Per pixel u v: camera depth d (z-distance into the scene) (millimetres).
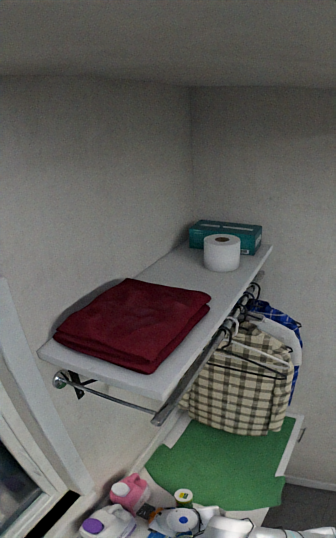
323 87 975
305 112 1090
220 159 1302
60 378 870
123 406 1227
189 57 554
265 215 1336
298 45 405
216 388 1397
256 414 1387
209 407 1478
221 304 969
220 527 628
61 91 680
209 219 1441
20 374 728
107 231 963
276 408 1320
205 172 1352
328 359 1512
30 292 746
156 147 1094
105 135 859
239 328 1244
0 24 239
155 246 1224
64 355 772
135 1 233
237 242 1133
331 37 333
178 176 1272
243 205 1354
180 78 907
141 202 1087
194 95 1215
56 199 762
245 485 1329
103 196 914
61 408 901
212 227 1318
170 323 763
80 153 795
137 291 861
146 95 972
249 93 1133
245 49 467
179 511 912
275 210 1310
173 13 277
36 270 751
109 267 1005
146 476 1401
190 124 1271
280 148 1191
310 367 1573
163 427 1598
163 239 1267
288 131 1148
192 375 881
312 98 1054
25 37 306
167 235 1288
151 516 1046
